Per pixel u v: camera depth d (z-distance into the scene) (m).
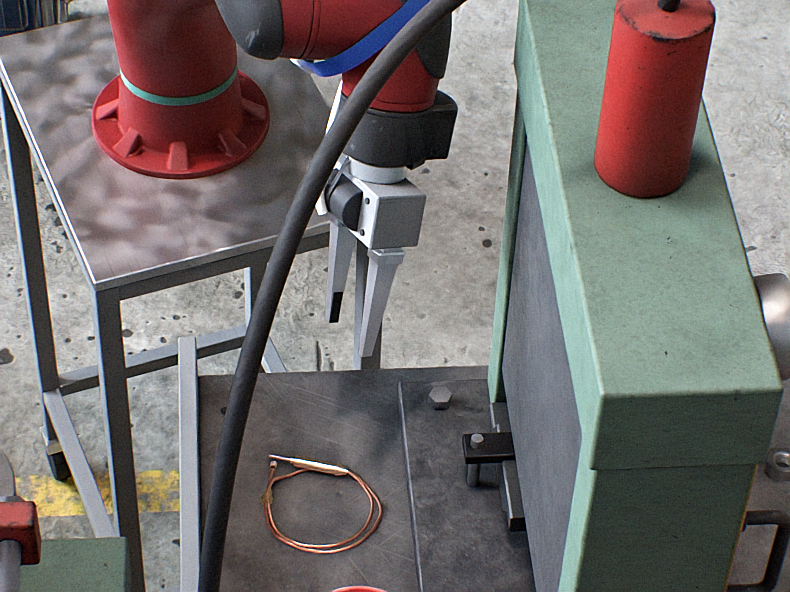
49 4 3.395
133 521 2.577
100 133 2.412
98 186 2.363
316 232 2.339
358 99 1.324
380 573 1.947
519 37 1.742
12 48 2.529
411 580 1.943
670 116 1.494
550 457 1.707
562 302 1.563
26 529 1.814
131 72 2.331
